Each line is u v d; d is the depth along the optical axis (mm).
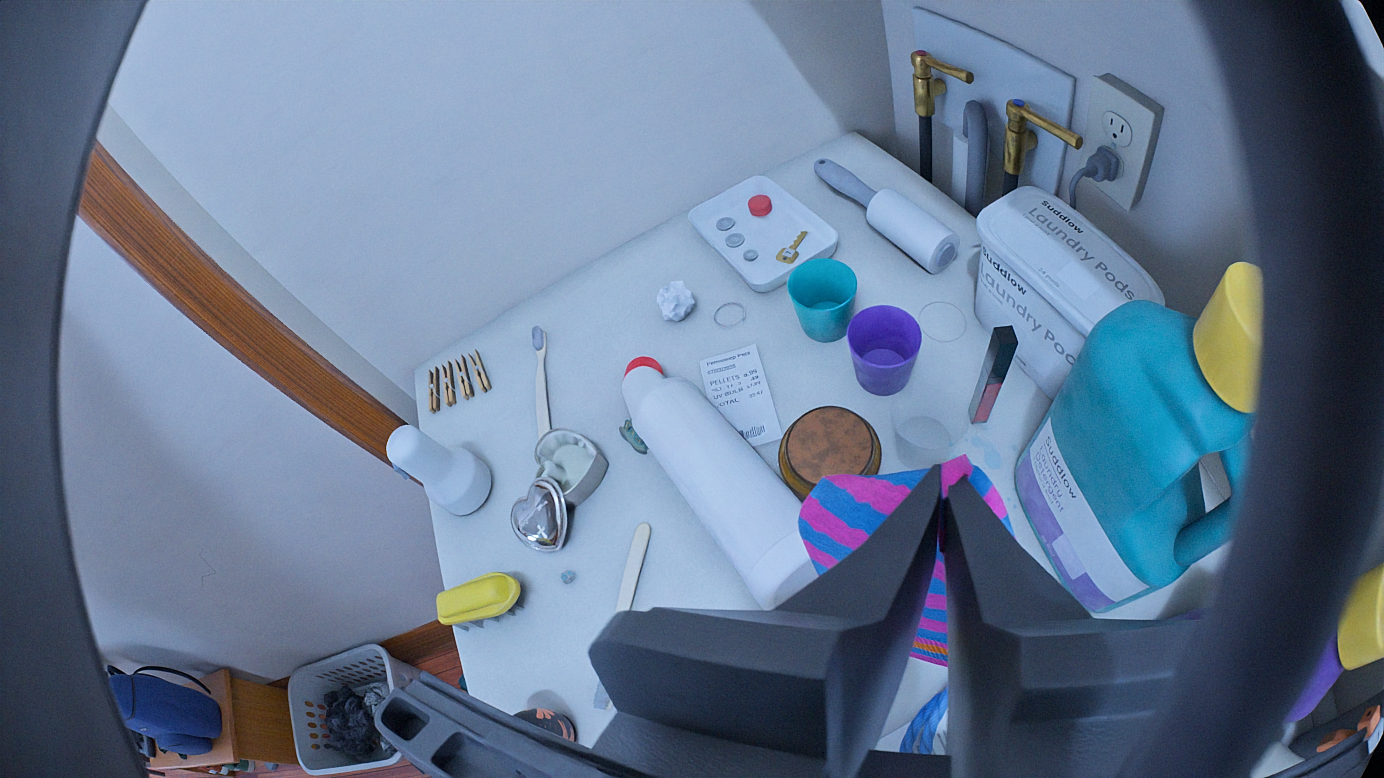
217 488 727
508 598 443
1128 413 189
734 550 353
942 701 289
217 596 956
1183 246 284
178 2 260
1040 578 57
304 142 440
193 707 1024
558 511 481
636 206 660
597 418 558
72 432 503
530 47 463
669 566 447
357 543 985
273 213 478
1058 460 274
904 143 687
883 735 308
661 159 619
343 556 1003
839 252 559
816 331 494
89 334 436
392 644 1414
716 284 598
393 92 445
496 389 635
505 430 595
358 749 1253
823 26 531
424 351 708
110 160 286
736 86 570
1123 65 249
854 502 143
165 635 1011
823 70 581
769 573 322
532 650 445
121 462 592
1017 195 371
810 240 579
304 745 1239
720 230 639
